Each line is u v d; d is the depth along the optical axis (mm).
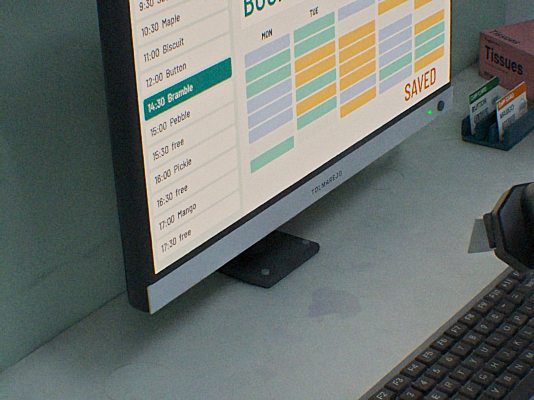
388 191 1433
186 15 959
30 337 1155
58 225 1152
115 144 954
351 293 1228
